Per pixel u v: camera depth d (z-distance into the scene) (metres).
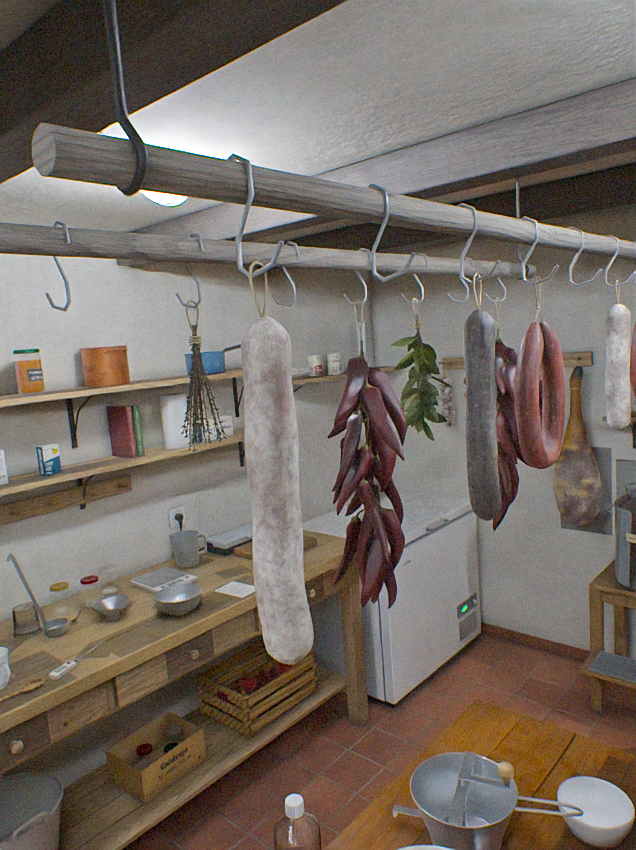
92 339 2.564
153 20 0.731
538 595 3.504
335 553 2.779
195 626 2.176
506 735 1.621
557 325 3.210
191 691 3.002
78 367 2.524
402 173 1.676
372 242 2.728
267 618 0.531
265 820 2.436
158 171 0.441
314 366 3.393
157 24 0.727
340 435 3.766
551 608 3.465
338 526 3.277
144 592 2.497
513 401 1.585
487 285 3.426
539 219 2.246
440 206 0.720
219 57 0.798
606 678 2.694
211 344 3.020
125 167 0.422
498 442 1.589
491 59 1.155
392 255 1.171
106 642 2.090
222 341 3.069
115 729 2.705
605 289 3.034
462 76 1.223
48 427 2.441
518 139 1.462
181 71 0.830
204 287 2.977
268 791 2.592
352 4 0.926
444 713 3.026
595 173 2.101
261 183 0.512
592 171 2.105
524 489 3.464
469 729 1.653
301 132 1.482
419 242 2.580
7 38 0.948
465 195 2.334
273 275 3.309
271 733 2.647
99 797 2.343
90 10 0.808
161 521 2.843
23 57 0.935
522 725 1.653
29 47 0.920
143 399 2.751
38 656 2.027
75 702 1.882
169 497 2.870
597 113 1.345
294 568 0.526
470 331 0.785
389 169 1.701
